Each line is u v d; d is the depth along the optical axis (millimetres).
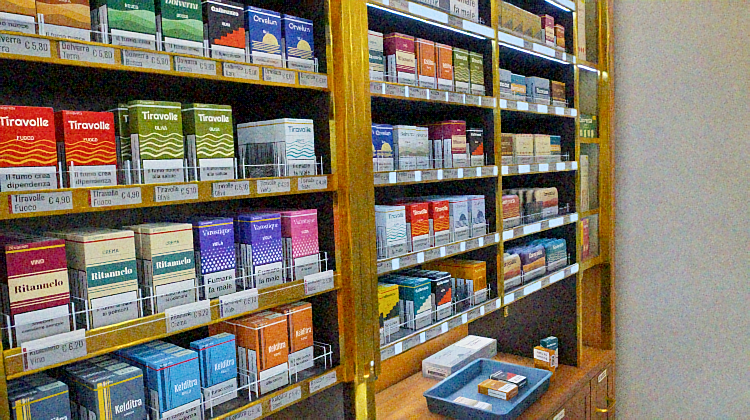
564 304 1648
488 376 1536
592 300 1798
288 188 769
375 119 1270
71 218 775
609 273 1752
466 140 1186
